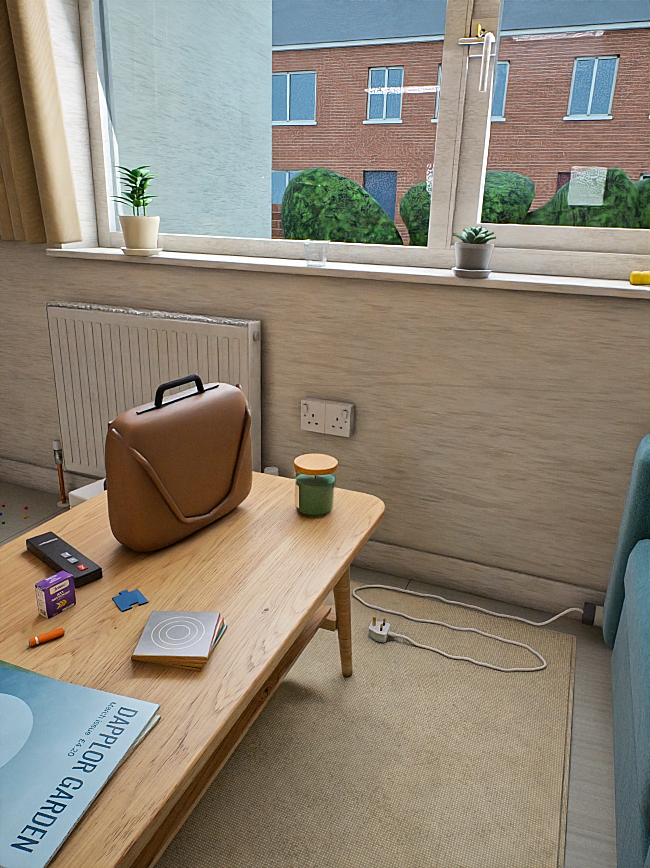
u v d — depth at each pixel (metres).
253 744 1.217
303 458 1.221
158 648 0.806
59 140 1.732
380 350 1.641
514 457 1.592
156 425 0.995
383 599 1.690
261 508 1.239
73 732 0.685
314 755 1.197
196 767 0.672
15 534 1.972
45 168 1.707
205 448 1.086
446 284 1.502
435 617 1.622
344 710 1.308
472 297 1.514
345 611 1.318
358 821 1.070
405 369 1.631
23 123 1.706
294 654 1.211
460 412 1.610
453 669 1.438
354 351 1.670
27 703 0.723
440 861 1.008
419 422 1.660
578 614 1.639
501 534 1.667
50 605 0.884
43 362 2.100
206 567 1.029
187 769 0.658
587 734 1.279
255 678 0.789
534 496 1.602
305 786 1.131
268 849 1.017
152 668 0.799
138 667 0.800
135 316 1.791
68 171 1.777
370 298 1.610
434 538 1.745
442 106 1.560
